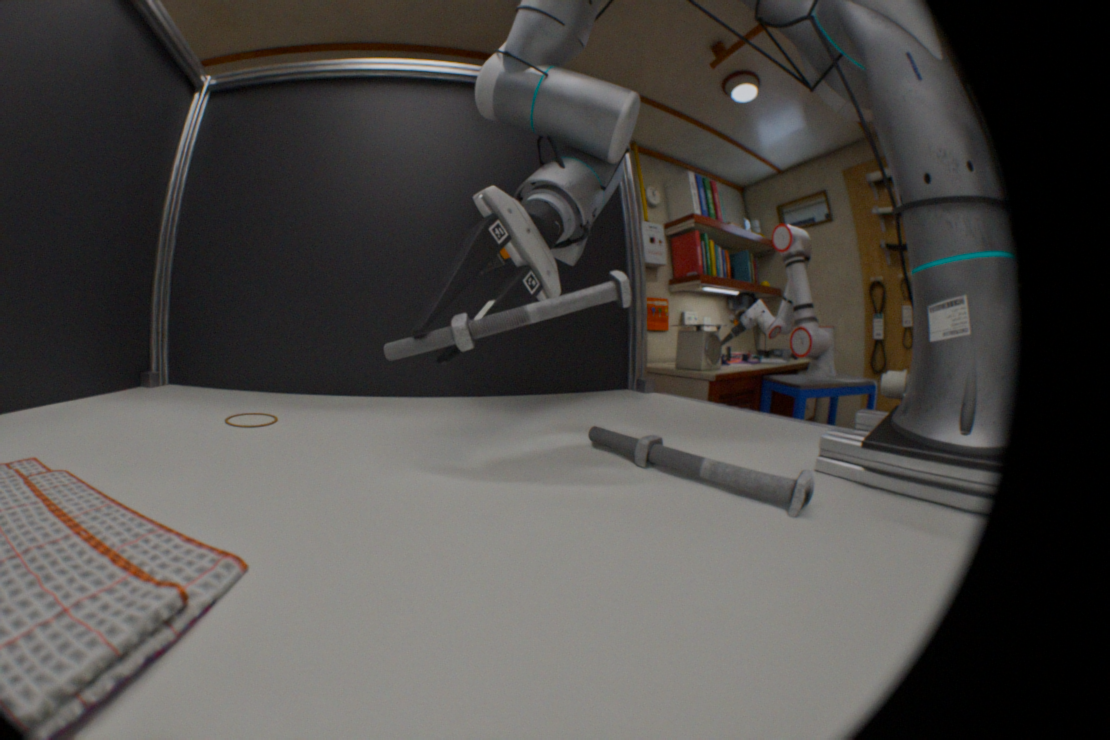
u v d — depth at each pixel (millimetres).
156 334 488
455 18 879
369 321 564
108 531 93
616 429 346
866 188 725
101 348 359
